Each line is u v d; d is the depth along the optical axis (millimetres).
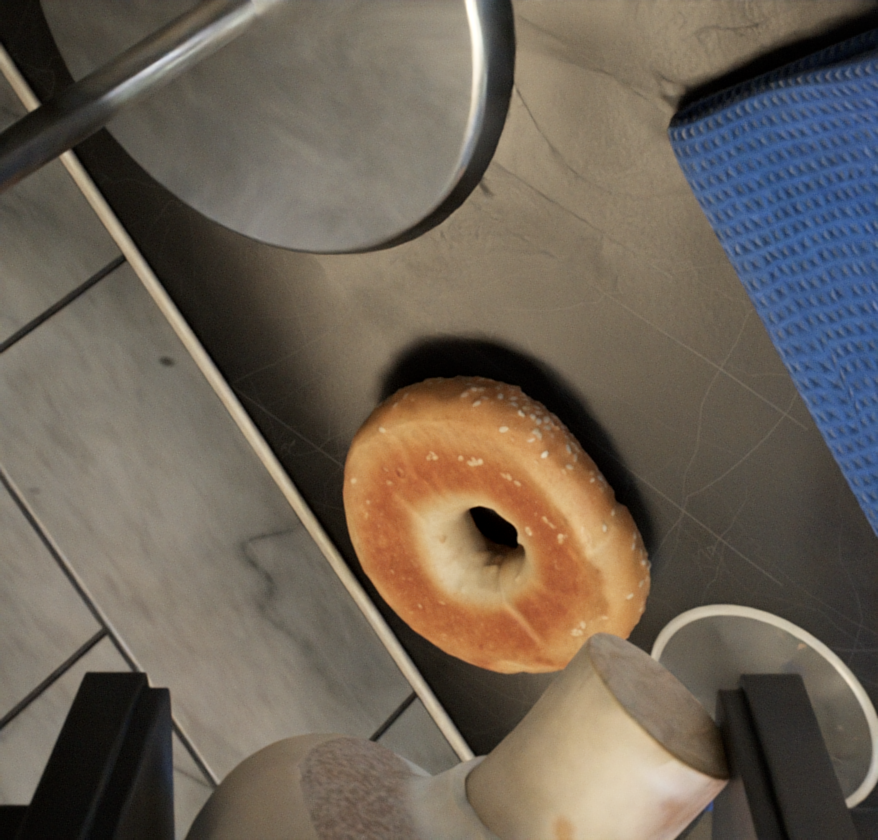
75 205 689
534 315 627
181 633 672
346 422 686
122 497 672
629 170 586
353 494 655
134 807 190
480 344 642
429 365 656
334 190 625
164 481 683
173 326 700
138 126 653
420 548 653
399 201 615
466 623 658
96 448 670
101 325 683
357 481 651
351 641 712
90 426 671
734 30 550
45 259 677
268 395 698
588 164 592
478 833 201
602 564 622
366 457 646
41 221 680
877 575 608
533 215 610
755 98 539
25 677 635
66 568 655
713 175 556
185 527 683
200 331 700
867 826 198
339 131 613
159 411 689
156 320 697
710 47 556
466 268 631
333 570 715
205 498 691
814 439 597
